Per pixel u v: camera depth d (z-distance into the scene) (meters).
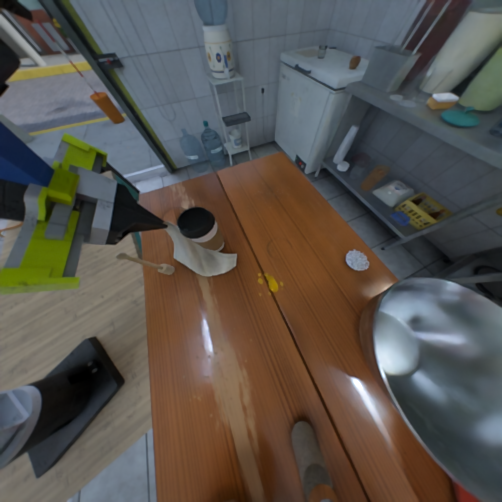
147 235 0.317
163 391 0.197
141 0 0.927
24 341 0.282
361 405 0.186
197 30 1.105
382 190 1.212
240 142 1.744
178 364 0.210
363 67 1.088
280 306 0.244
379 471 0.161
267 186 0.380
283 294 0.252
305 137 1.506
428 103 0.798
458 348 0.183
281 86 1.536
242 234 0.312
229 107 1.598
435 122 0.723
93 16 0.907
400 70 0.815
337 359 0.208
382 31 1.087
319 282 0.260
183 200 0.364
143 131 1.424
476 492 0.101
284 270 0.272
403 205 1.207
